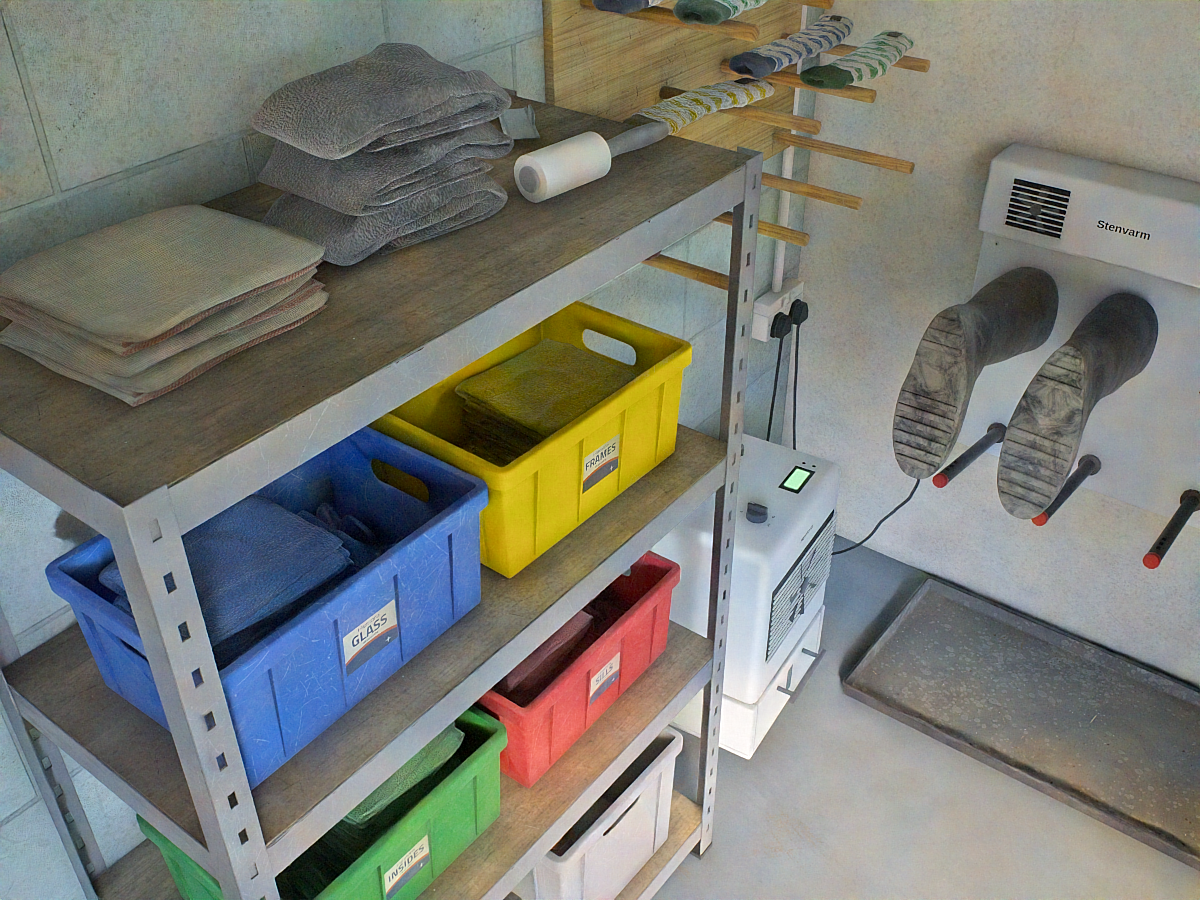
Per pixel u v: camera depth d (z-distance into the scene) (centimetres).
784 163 230.4
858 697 239.0
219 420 91.1
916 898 202.3
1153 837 208.3
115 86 114.7
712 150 138.9
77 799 142.2
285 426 91.1
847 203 194.9
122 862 150.8
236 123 127.3
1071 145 207.5
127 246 104.7
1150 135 198.7
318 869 141.8
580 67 168.0
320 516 135.8
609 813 173.7
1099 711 236.9
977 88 213.1
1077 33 198.3
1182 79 191.7
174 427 90.3
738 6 149.1
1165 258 195.6
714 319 232.2
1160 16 189.4
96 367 92.8
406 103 110.5
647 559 175.1
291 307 101.4
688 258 215.6
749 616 203.5
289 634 106.9
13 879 139.0
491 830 154.6
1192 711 236.7
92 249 103.8
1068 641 250.3
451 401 155.2
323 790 113.1
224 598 110.8
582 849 169.6
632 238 121.3
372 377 97.1
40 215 113.1
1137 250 197.8
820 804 218.8
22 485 121.7
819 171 241.2
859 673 245.3
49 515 125.6
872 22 219.6
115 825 149.3
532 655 161.1
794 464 217.7
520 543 136.7
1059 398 177.5
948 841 211.9
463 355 105.7
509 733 154.9
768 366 260.6
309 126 108.7
